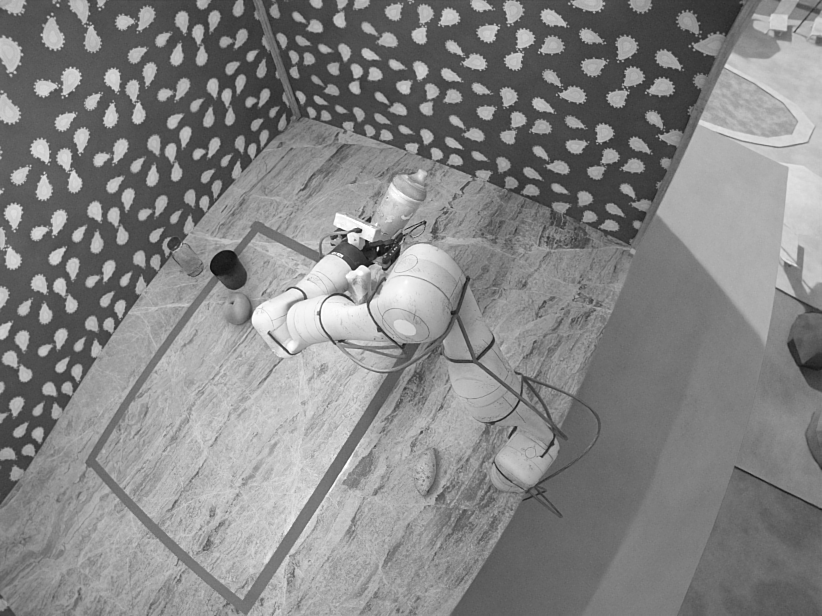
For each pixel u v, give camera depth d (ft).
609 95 3.095
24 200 2.989
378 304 1.859
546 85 3.372
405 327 1.855
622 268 4.220
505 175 4.577
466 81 3.804
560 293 4.180
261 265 4.663
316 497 3.620
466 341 1.944
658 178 3.445
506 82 3.575
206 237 4.918
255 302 4.481
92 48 2.913
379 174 5.017
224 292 4.574
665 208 7.638
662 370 6.395
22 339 3.437
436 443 3.724
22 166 2.858
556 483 5.917
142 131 3.782
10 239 3.005
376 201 4.855
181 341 4.384
